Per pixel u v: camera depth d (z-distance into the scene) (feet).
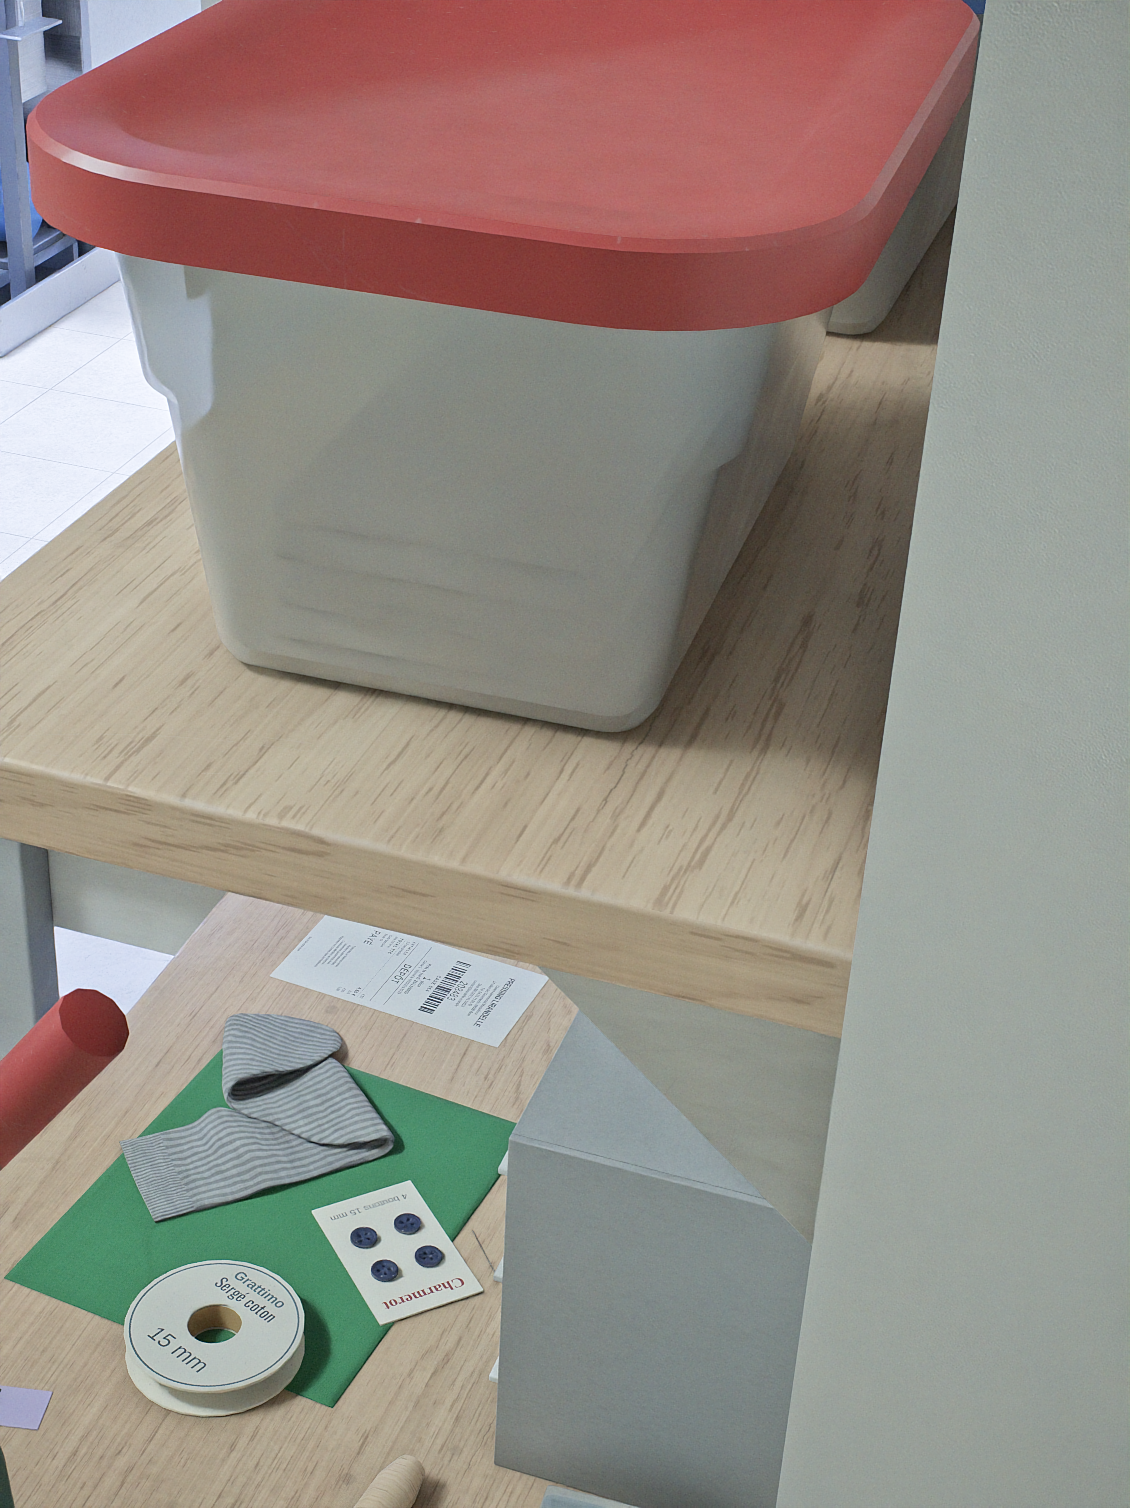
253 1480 3.663
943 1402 1.528
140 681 1.760
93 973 9.618
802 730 1.742
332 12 1.871
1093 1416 1.492
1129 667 1.229
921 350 2.437
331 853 1.597
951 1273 1.472
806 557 1.998
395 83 1.698
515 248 1.410
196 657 1.796
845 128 1.619
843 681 1.811
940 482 1.213
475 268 1.424
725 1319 3.392
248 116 1.608
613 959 1.563
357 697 1.754
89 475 13.818
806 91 1.732
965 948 1.349
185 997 4.723
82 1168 4.268
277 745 1.688
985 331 1.165
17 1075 2.433
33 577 1.898
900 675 1.276
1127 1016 1.336
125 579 1.903
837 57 1.823
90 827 1.658
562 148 1.578
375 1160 4.320
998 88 1.105
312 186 1.451
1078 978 1.334
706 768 1.689
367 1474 3.684
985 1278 1.465
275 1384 3.827
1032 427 1.182
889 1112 1.425
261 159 1.525
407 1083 4.521
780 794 1.663
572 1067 3.503
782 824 1.628
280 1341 3.836
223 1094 4.463
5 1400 3.778
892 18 1.942
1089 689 1.243
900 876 1.339
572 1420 3.602
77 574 1.907
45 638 1.811
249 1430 3.750
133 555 1.941
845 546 2.020
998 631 1.244
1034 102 1.103
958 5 1.954
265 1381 3.831
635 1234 3.368
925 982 1.370
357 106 1.642
